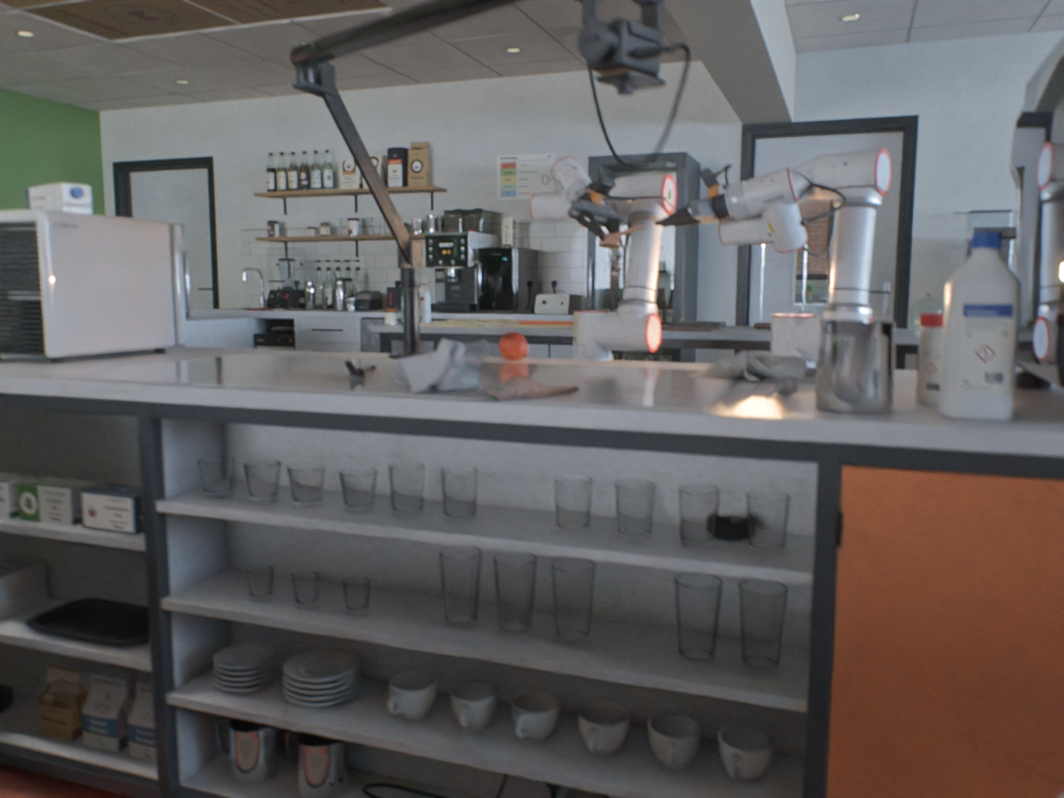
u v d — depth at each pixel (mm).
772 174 1900
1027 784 1162
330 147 6510
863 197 2173
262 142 6707
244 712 1610
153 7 4522
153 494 1619
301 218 6667
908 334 3344
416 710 1566
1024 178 1410
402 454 1659
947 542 1161
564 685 1599
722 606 1481
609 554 1329
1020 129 1478
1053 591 1124
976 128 5052
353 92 6392
